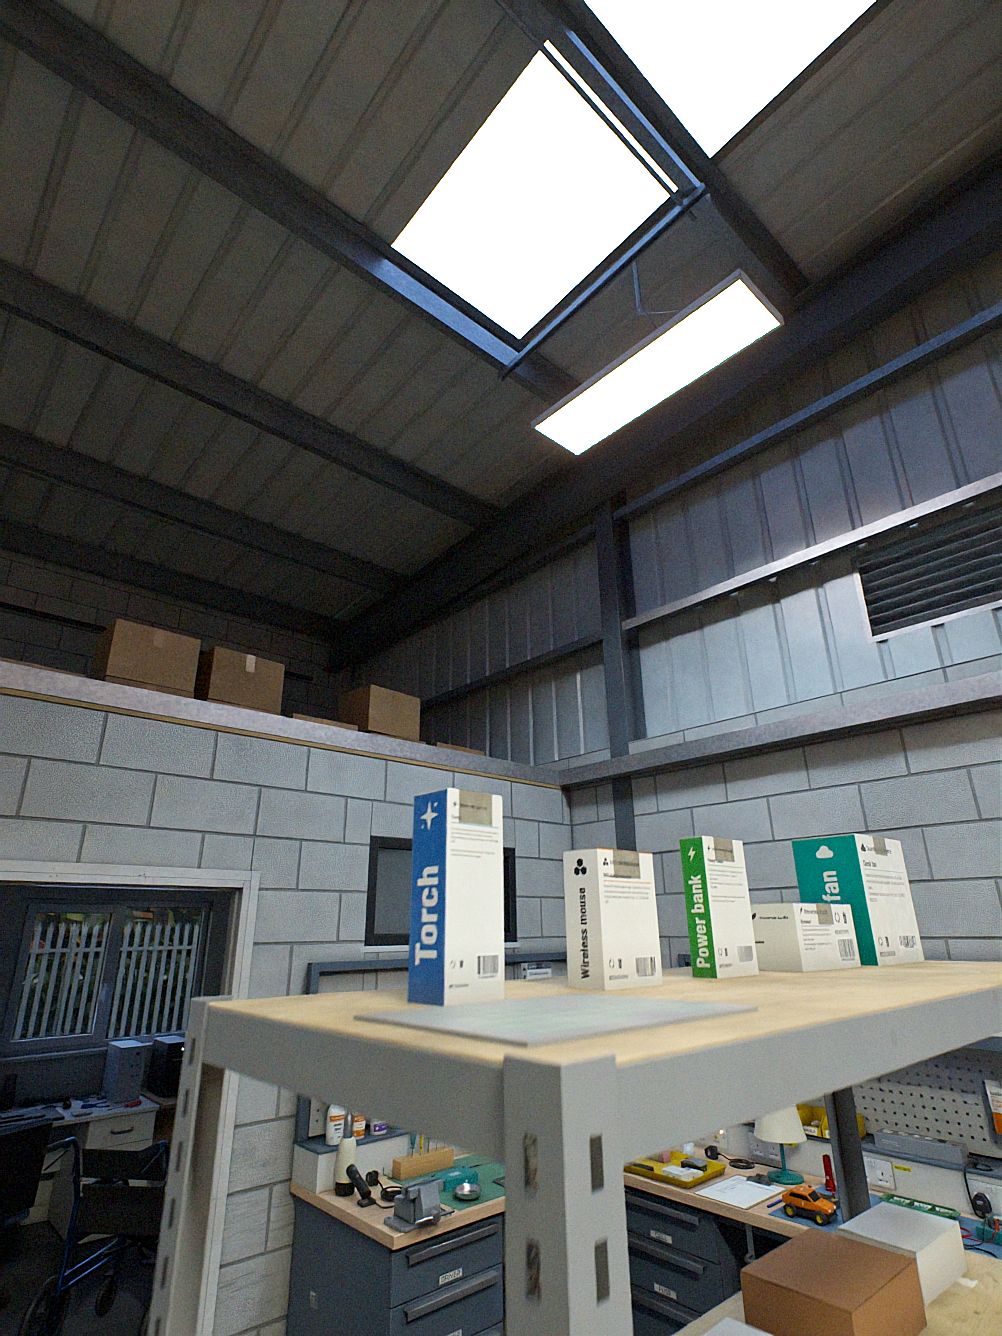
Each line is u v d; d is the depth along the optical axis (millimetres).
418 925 613
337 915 3256
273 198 3294
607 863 748
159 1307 530
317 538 6108
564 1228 282
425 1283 2360
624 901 751
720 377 4270
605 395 3397
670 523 4691
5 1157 3592
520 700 5432
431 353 4375
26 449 4802
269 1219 2737
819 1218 2346
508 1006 534
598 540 4891
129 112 2901
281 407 4682
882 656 3480
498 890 639
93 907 5471
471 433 5021
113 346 3994
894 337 3794
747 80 3167
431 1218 2316
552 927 4146
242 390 4508
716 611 4260
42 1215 4745
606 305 4106
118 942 5541
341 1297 2453
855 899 1111
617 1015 473
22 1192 3657
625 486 4792
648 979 745
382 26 2842
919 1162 2568
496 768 4181
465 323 4055
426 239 3798
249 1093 2804
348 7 2792
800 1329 822
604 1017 463
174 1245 534
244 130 3161
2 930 5015
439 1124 353
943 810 2948
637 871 779
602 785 4369
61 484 4974
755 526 4187
